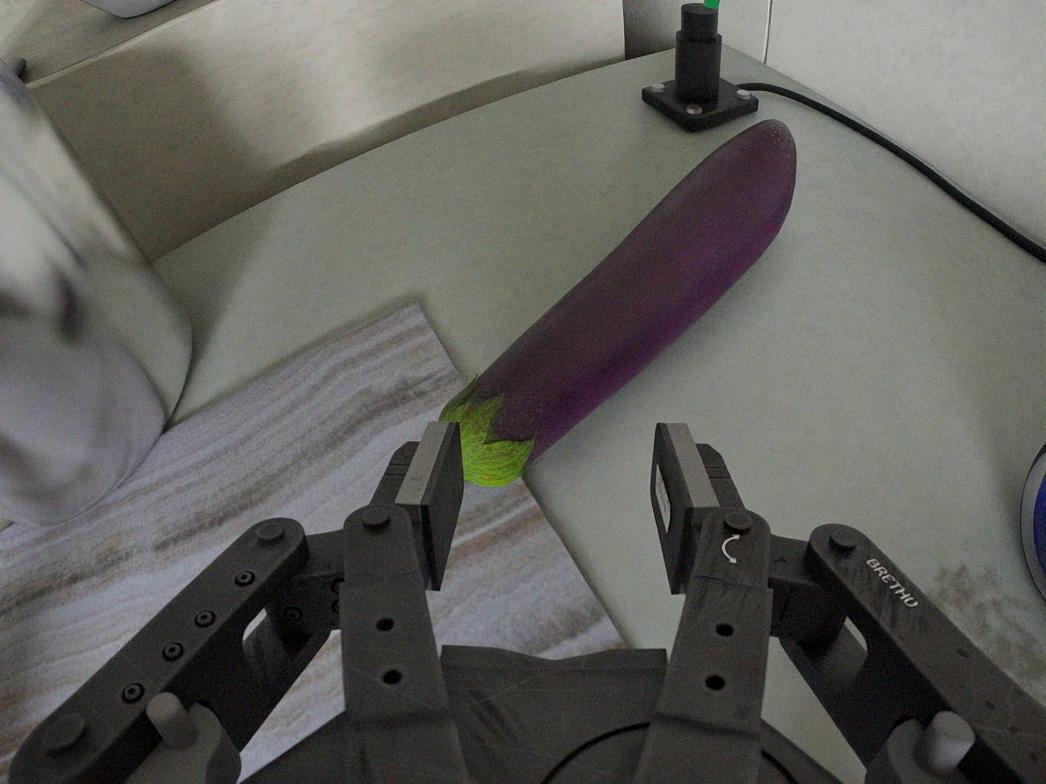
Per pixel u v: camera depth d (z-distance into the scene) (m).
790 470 0.193
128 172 0.316
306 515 0.205
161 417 0.232
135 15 0.298
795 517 0.183
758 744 0.051
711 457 0.127
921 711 0.062
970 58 0.234
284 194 0.333
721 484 0.117
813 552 0.089
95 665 0.177
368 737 0.053
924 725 0.061
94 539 0.210
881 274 0.237
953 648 0.065
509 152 0.321
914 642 0.067
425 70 0.376
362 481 0.211
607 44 0.423
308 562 0.097
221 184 0.362
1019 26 0.213
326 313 0.266
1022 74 0.219
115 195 0.321
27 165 0.152
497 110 0.353
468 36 0.369
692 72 0.297
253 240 0.310
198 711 0.069
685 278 0.200
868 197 0.268
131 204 0.333
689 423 0.209
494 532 0.193
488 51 0.385
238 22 0.286
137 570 0.199
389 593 0.077
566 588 0.180
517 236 0.277
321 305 0.269
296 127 0.361
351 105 0.370
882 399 0.202
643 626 0.171
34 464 0.183
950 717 0.056
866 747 0.072
